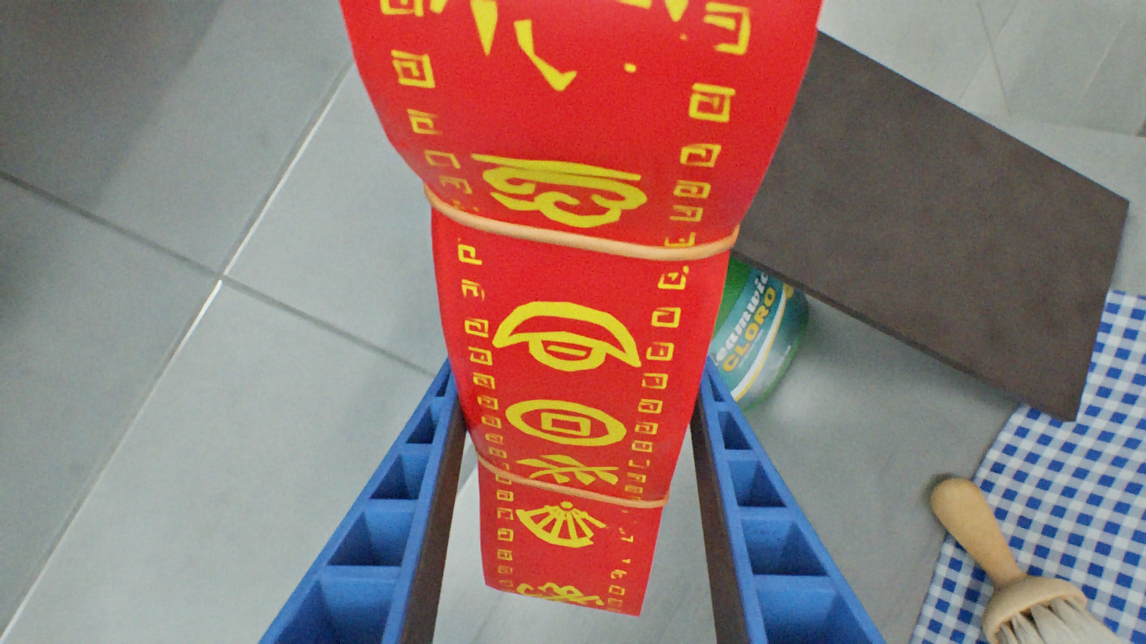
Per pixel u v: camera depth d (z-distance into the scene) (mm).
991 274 409
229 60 363
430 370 507
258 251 405
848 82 412
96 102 336
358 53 84
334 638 136
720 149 86
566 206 108
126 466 400
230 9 356
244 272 404
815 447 501
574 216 110
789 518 138
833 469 488
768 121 80
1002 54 868
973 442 445
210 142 371
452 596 571
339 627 135
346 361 463
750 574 127
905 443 468
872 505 466
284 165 398
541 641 570
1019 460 426
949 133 420
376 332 469
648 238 113
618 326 128
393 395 494
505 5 75
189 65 353
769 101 78
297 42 380
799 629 132
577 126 86
